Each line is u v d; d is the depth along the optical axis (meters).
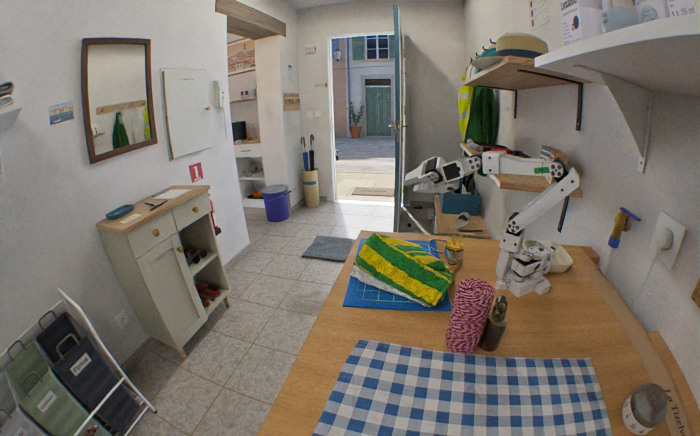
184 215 1.232
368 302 0.436
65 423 0.404
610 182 0.474
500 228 1.451
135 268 0.965
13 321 0.423
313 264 2.219
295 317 1.644
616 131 0.428
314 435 0.230
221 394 1.083
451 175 0.442
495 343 0.316
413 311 0.415
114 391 0.713
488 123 1.532
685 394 0.122
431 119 2.905
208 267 1.631
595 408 0.191
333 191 3.550
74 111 0.722
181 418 0.908
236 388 1.130
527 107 1.014
